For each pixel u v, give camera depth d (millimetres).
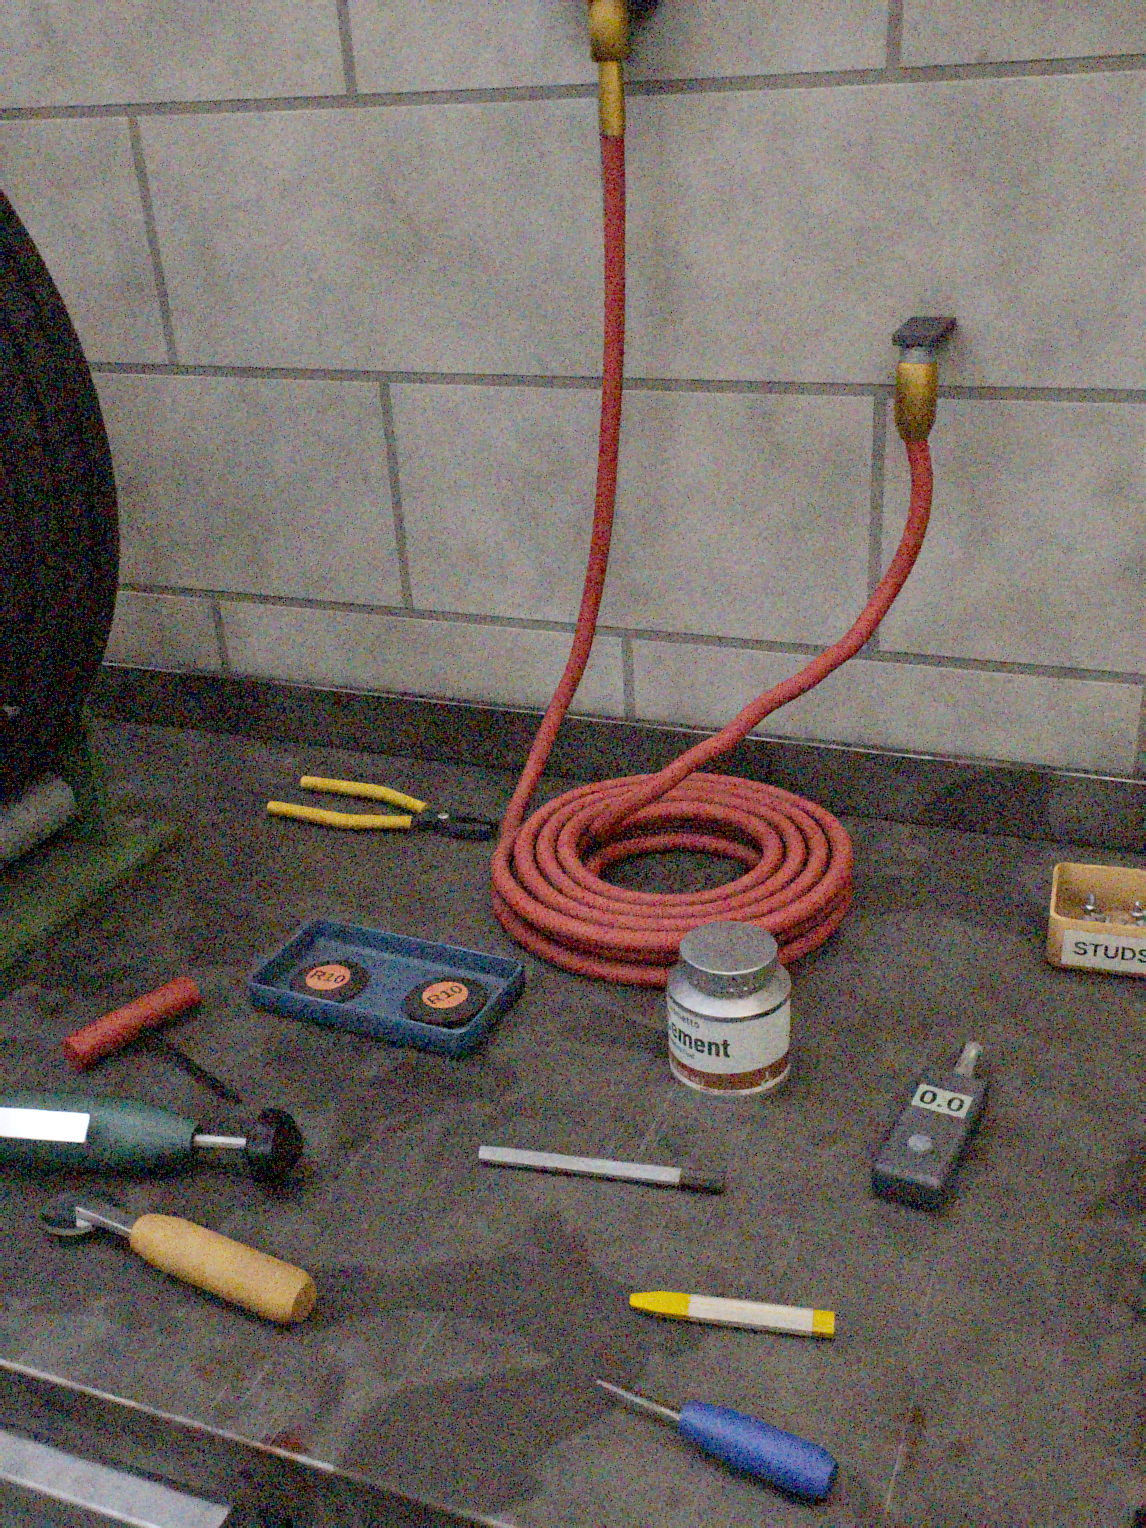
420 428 1237
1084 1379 708
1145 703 1108
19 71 1239
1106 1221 799
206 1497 734
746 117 1041
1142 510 1052
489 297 1167
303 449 1288
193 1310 776
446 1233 816
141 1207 848
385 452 1259
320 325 1232
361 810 1280
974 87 982
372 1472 682
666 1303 749
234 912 1136
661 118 1063
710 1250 794
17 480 936
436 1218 826
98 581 1032
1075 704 1127
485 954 1025
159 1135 854
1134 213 977
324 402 1261
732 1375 720
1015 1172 836
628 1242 802
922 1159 816
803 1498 658
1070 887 1065
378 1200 842
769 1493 661
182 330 1284
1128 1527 639
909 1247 789
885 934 1061
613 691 1273
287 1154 844
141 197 1245
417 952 1051
